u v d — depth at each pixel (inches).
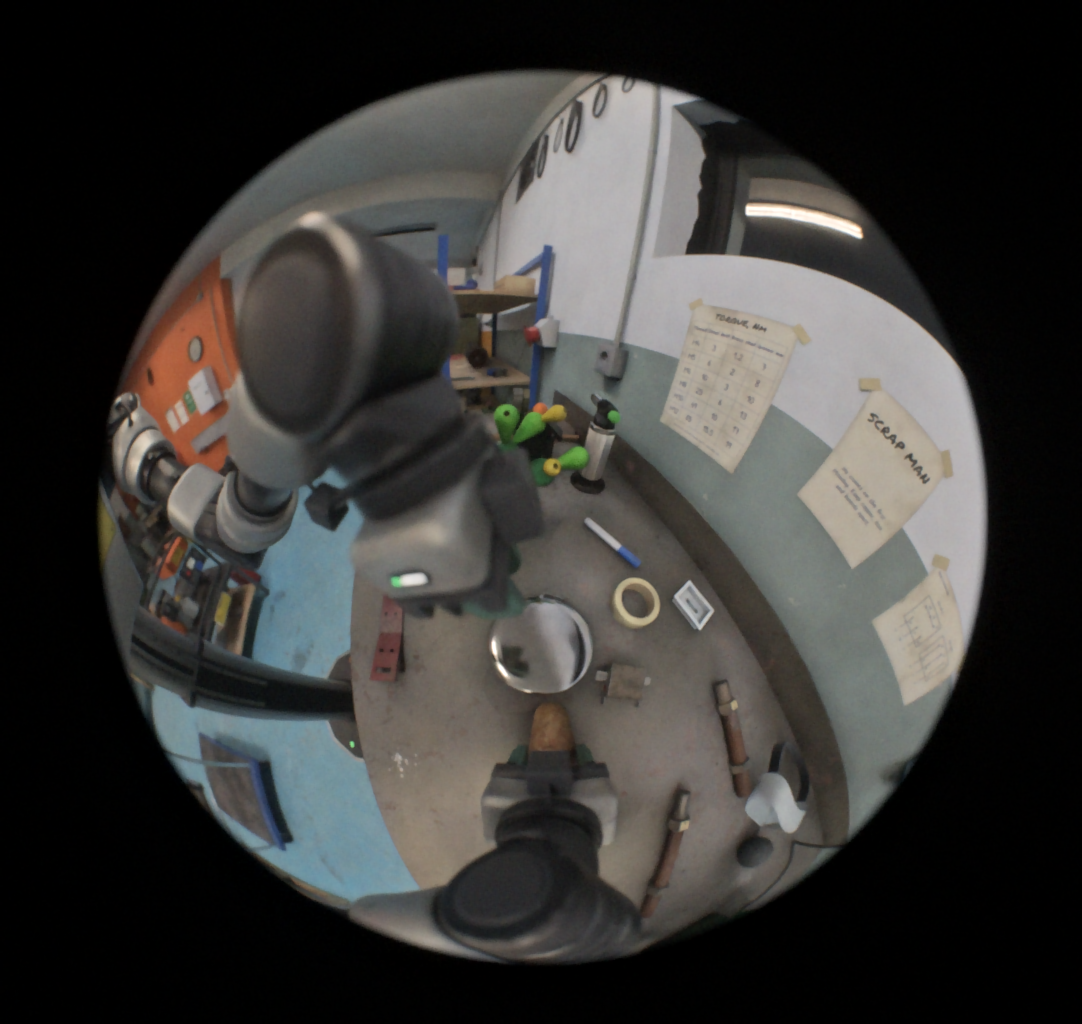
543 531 4.08
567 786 2.91
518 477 3.29
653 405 16.81
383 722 5.98
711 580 13.42
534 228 19.82
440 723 6.77
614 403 21.61
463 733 6.66
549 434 18.70
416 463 2.39
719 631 10.92
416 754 5.34
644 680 8.26
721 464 12.25
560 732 6.06
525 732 7.11
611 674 8.54
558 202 11.94
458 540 2.40
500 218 29.41
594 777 3.46
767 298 4.42
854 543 3.94
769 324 5.28
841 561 4.71
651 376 15.79
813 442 5.70
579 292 19.23
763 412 8.16
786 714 5.35
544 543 15.08
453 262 91.83
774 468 8.50
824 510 5.71
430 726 6.54
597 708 8.12
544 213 15.53
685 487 16.01
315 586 37.22
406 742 5.63
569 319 23.37
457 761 5.58
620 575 13.84
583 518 17.10
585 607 12.13
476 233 56.73
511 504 3.52
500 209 26.24
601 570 14.00
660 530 17.10
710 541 13.27
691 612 11.87
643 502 19.38
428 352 2.29
